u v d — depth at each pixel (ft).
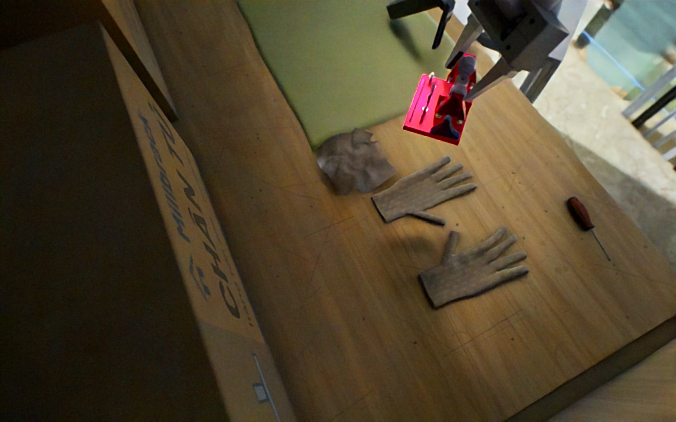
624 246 2.510
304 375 2.203
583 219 2.519
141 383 1.106
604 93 6.826
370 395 2.161
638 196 6.010
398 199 2.636
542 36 1.460
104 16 2.055
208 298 1.419
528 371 2.209
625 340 2.276
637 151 6.341
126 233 1.291
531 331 2.298
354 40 3.241
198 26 3.317
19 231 1.295
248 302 2.258
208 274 1.582
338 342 2.274
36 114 1.489
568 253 2.492
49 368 1.123
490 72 1.693
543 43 1.497
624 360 2.293
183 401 1.087
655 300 2.370
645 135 6.424
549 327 2.307
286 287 2.406
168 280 1.227
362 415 2.121
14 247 1.272
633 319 2.325
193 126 2.897
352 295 2.385
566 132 6.494
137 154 1.416
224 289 1.753
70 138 1.445
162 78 3.016
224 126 2.897
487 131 2.874
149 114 1.881
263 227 2.568
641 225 5.815
